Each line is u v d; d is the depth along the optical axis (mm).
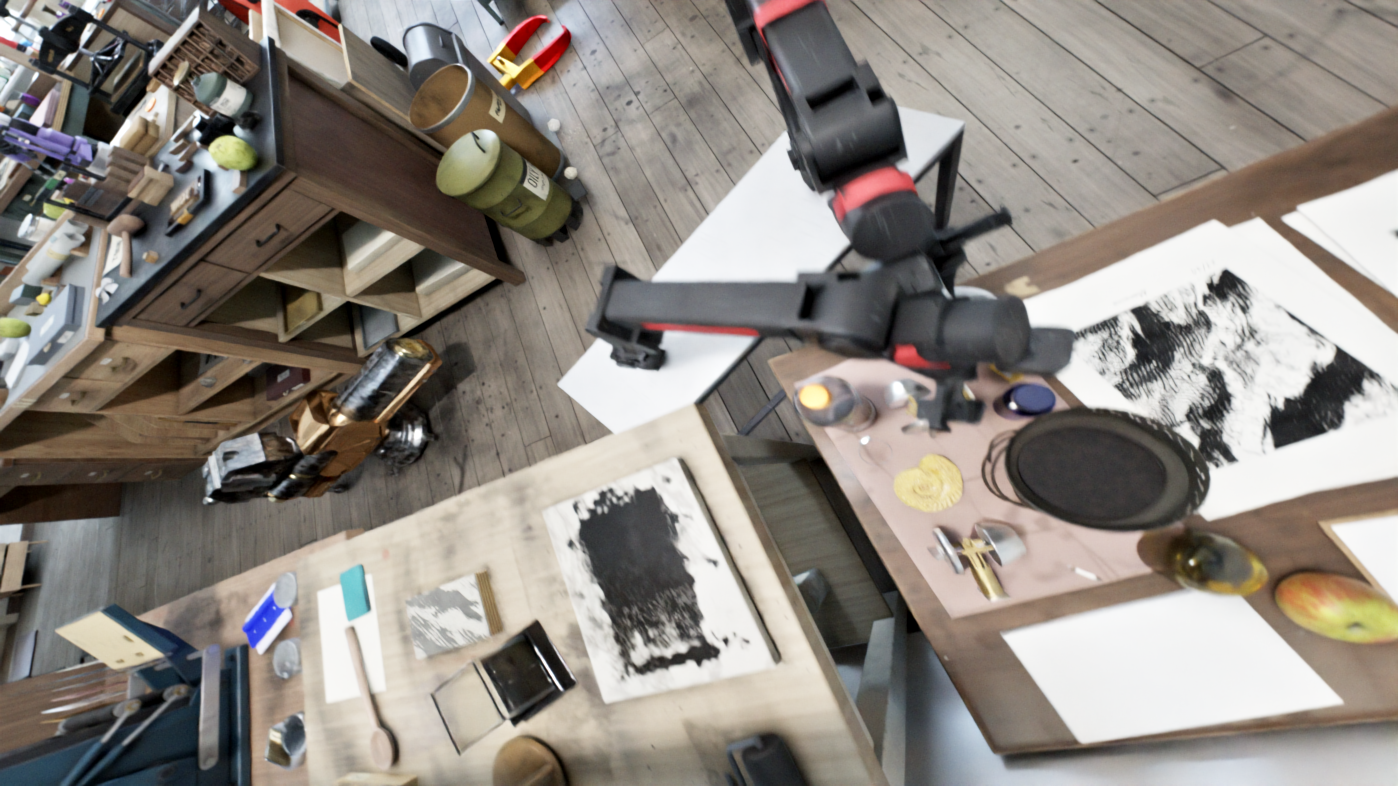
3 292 2019
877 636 891
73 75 2967
